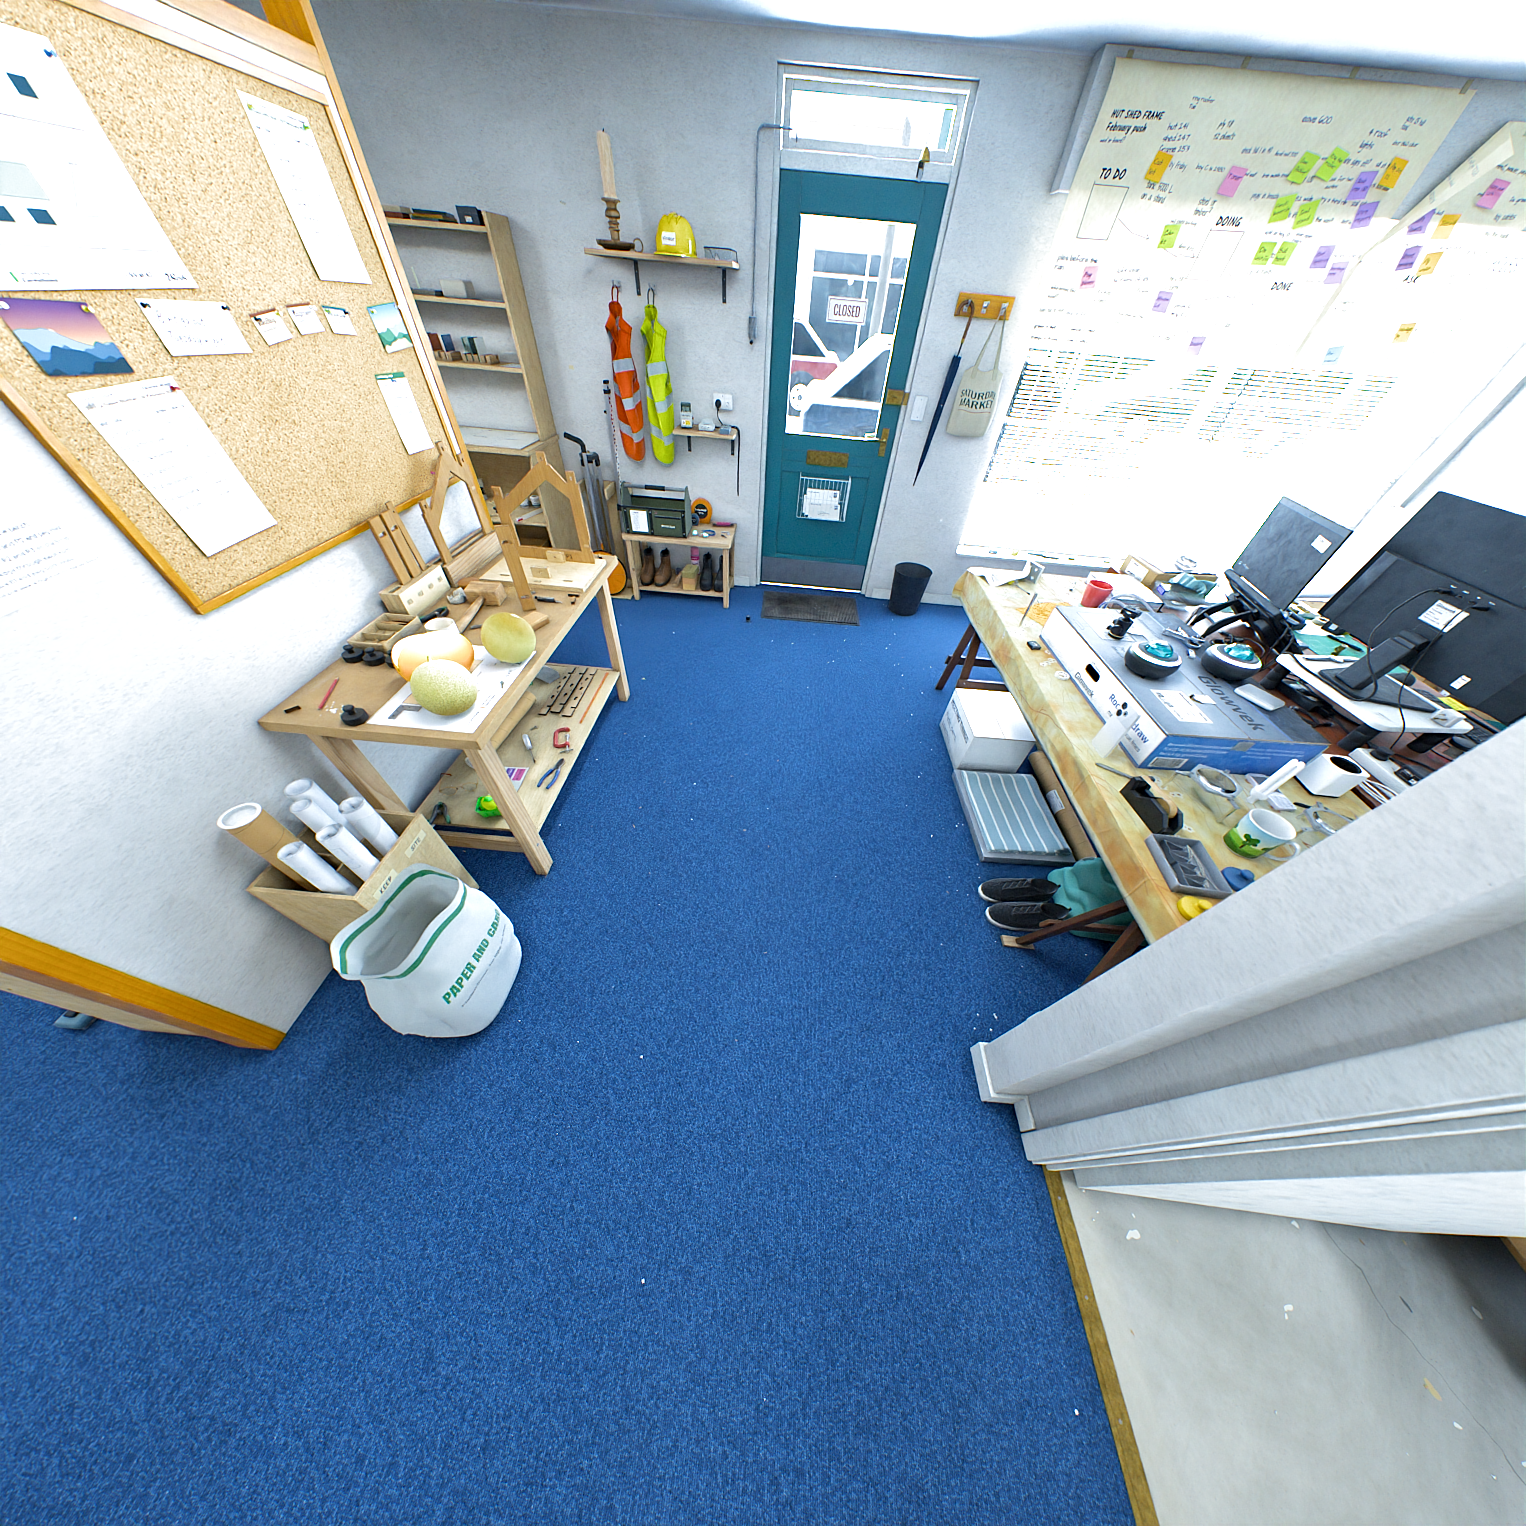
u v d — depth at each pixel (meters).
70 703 0.901
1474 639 1.253
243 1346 0.986
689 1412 0.964
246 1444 0.906
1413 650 1.348
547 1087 1.333
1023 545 3.282
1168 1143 0.885
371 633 1.481
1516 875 0.447
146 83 0.918
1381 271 2.213
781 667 2.907
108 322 0.897
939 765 2.377
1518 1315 1.140
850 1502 0.904
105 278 0.885
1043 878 1.938
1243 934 0.692
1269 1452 0.976
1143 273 2.271
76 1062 1.303
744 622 3.270
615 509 3.304
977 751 2.226
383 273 1.459
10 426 0.804
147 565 0.991
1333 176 2.019
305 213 1.220
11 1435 0.896
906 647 3.174
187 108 0.980
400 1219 1.131
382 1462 0.902
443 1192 1.169
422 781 1.836
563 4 1.914
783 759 2.334
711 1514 0.886
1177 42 1.794
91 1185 1.138
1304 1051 0.684
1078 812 1.331
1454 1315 1.133
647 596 3.447
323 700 1.280
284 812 1.320
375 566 1.539
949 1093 1.386
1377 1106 0.591
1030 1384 1.018
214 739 1.139
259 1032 1.304
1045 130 2.063
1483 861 0.468
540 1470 0.907
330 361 1.322
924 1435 0.963
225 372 1.085
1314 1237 1.215
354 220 1.353
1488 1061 0.506
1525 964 0.496
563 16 1.940
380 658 1.410
